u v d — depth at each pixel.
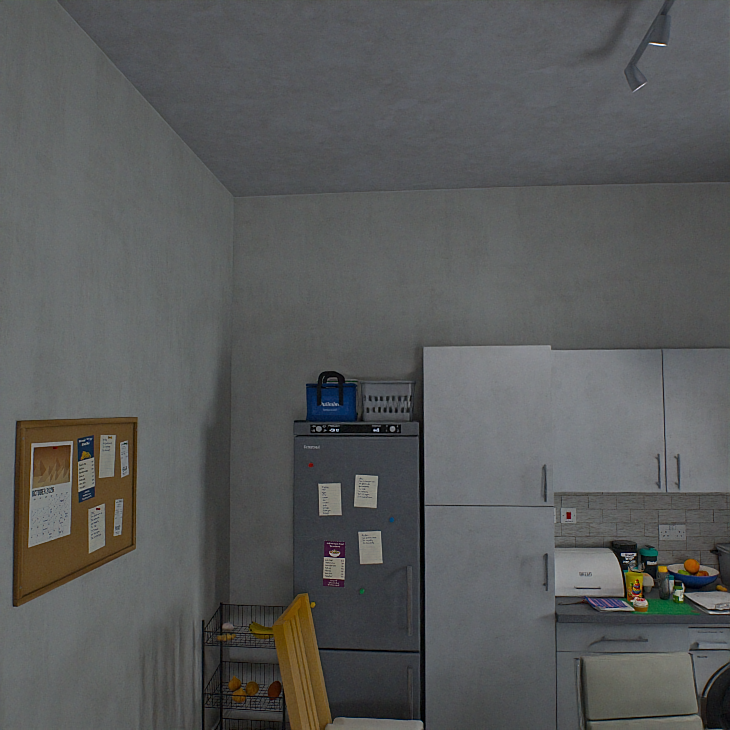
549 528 2.764
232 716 3.401
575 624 2.723
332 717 2.761
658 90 2.379
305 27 1.990
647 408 2.997
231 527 3.497
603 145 2.904
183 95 2.427
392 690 2.744
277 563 3.456
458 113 2.594
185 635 2.811
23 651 1.651
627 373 3.019
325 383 3.025
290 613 2.429
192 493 2.934
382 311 3.497
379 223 3.534
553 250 3.425
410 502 2.795
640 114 2.583
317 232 3.567
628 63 2.101
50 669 1.772
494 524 2.790
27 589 1.665
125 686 2.226
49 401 1.802
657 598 2.891
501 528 2.785
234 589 3.470
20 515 1.633
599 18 1.931
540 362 2.820
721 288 3.319
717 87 2.343
